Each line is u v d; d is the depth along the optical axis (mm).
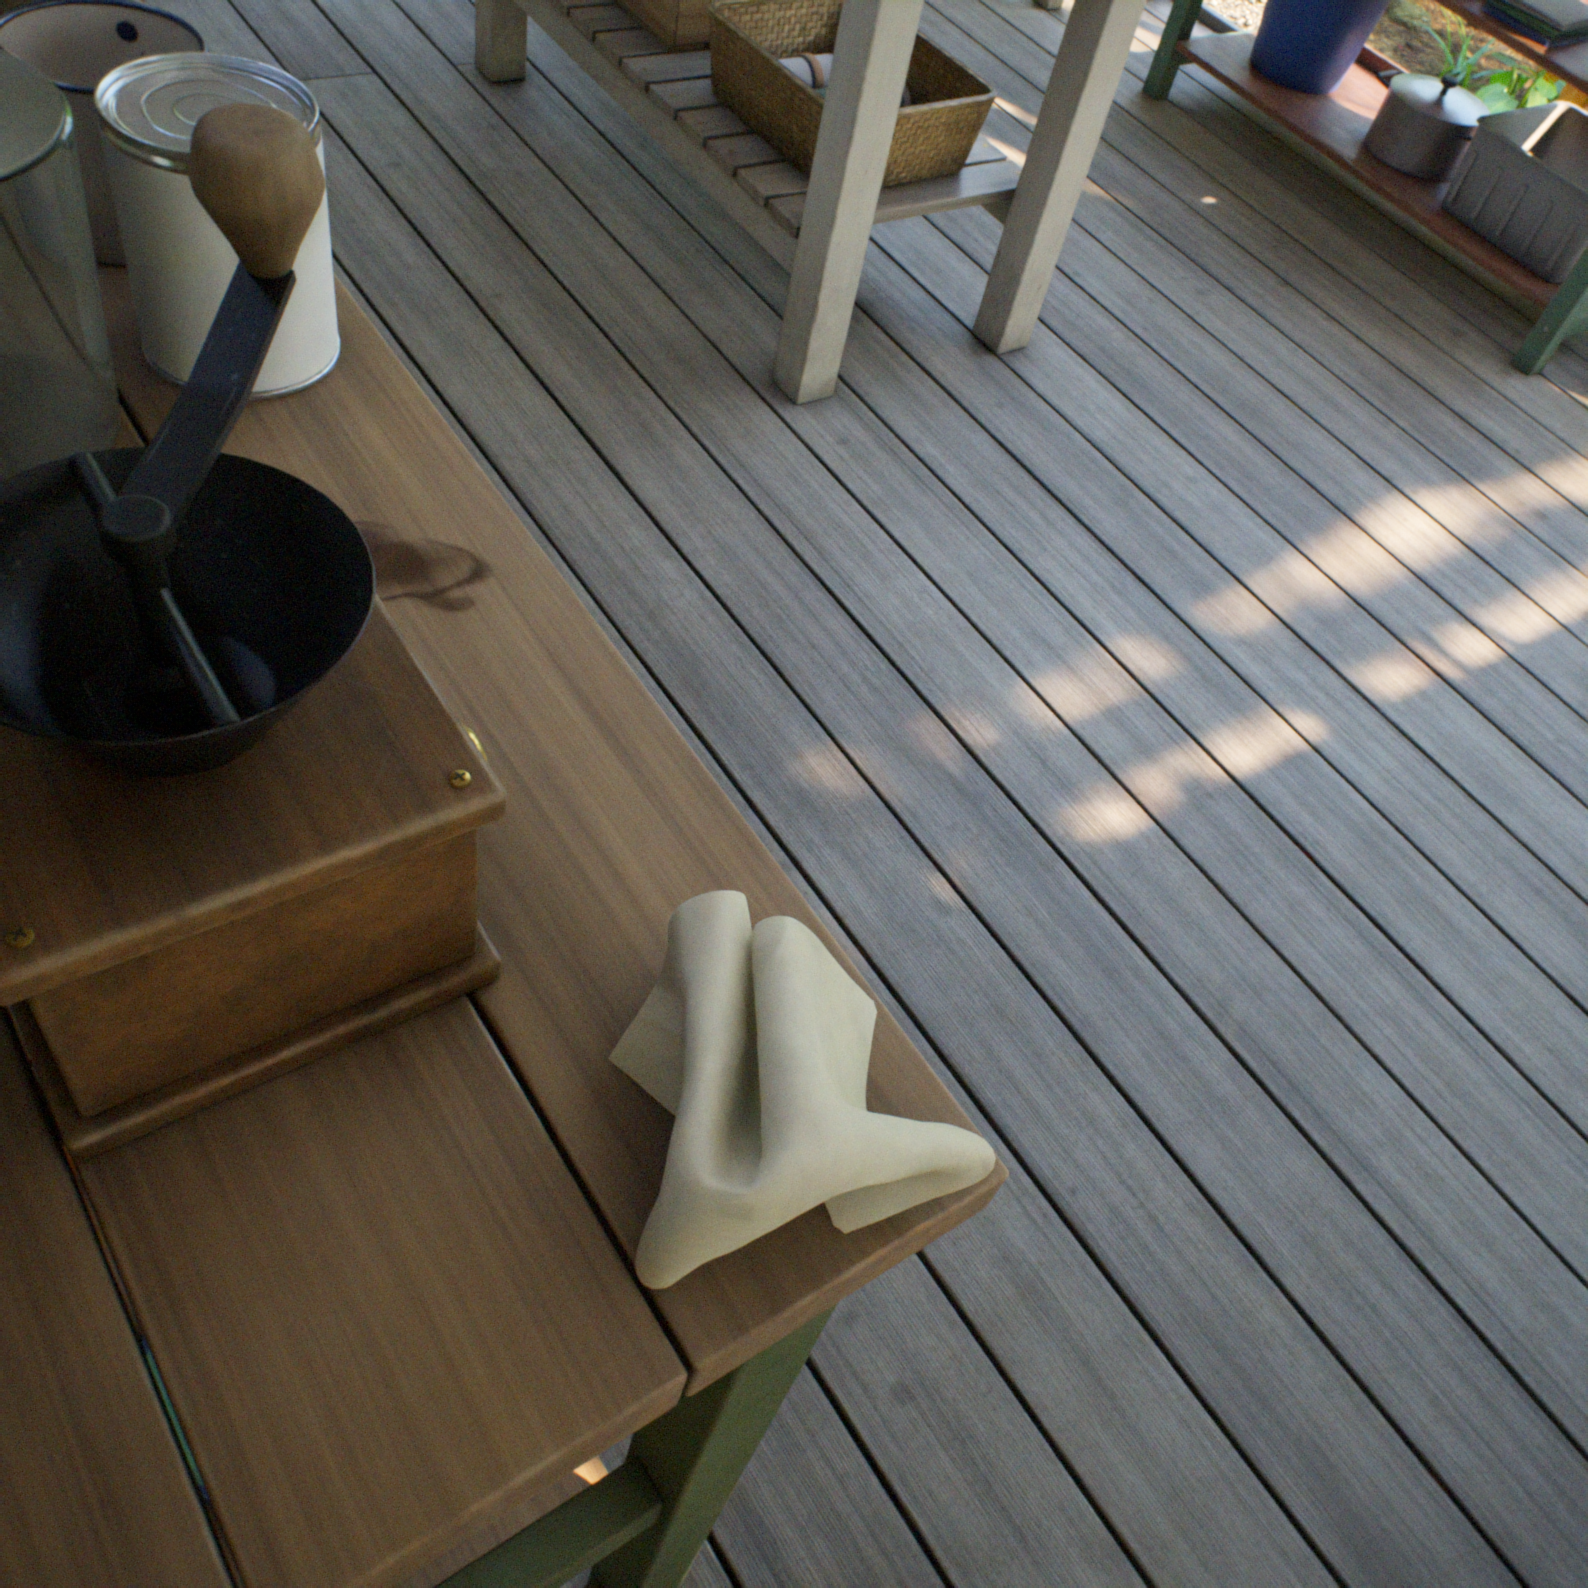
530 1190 416
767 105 2092
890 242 2517
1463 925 1747
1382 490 2323
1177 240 2732
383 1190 407
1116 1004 1571
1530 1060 1635
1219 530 2165
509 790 506
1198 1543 1229
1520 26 2492
